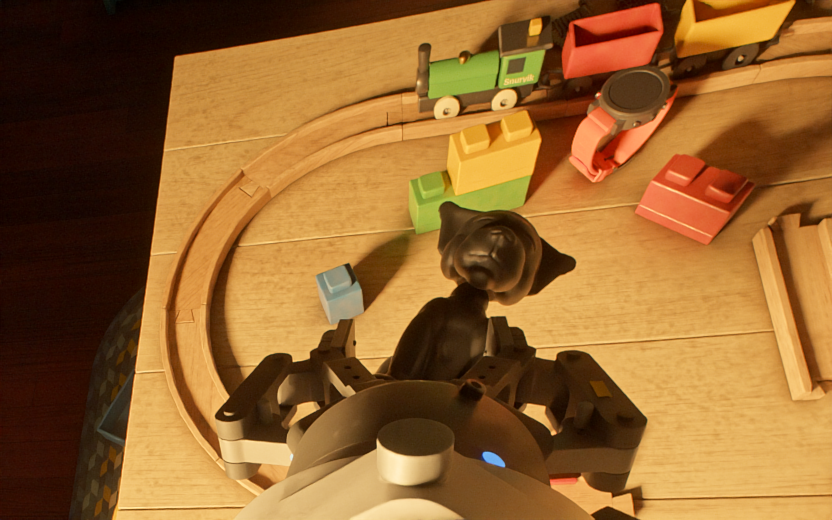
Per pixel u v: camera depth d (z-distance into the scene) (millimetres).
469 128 449
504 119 446
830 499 394
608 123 446
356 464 95
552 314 469
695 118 498
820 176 464
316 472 107
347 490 91
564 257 283
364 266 514
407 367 267
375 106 553
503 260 255
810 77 490
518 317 473
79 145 1415
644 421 169
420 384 145
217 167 578
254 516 109
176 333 520
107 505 1108
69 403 1197
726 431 418
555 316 468
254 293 525
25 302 1299
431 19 584
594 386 188
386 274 507
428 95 520
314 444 144
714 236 460
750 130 486
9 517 1142
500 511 87
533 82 502
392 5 1366
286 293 519
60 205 1368
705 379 432
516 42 479
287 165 555
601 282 470
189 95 614
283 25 1411
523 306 475
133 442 501
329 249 525
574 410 195
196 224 546
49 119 1459
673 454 420
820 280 432
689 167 442
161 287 546
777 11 456
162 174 588
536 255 270
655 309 455
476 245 257
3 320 1294
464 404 138
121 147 1389
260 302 521
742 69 490
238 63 615
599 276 471
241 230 547
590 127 452
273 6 1436
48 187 1392
